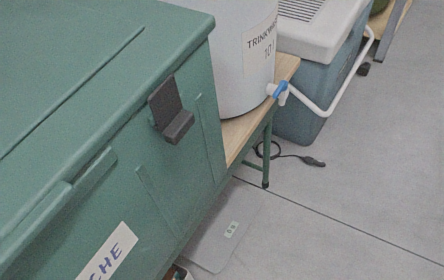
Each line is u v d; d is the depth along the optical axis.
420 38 1.371
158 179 0.355
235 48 0.474
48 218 0.221
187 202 0.448
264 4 0.448
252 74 0.531
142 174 0.321
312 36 0.784
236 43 0.467
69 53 0.290
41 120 0.253
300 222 0.980
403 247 0.921
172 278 0.751
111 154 0.266
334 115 1.186
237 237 0.943
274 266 0.917
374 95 1.223
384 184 1.028
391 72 1.279
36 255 0.245
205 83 0.358
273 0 0.465
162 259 0.454
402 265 0.896
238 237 0.943
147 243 0.395
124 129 0.273
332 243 0.940
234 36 0.457
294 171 1.074
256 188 1.051
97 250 0.310
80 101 0.265
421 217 0.963
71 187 0.228
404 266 0.894
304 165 1.084
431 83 1.235
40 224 0.217
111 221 0.311
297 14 0.830
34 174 0.230
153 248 0.415
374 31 1.255
